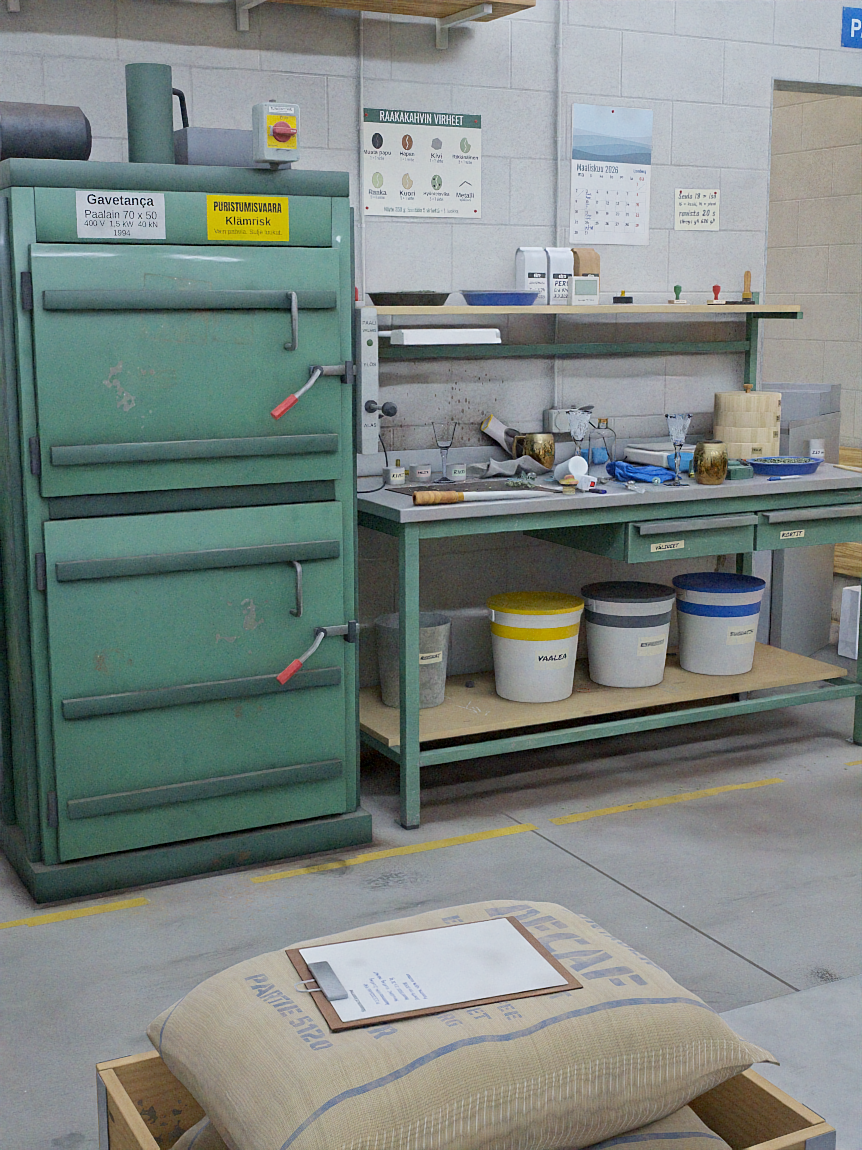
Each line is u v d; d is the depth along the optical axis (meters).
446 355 4.419
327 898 3.454
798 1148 1.856
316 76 4.151
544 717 4.178
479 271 4.487
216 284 3.383
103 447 3.300
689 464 4.426
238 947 3.194
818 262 6.312
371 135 4.250
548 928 2.047
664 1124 1.931
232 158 3.699
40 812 3.441
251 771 3.620
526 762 4.463
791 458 4.485
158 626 3.450
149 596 3.428
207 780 3.555
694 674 4.627
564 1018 1.802
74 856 3.444
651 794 4.174
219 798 3.592
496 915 2.106
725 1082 2.053
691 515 4.164
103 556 3.362
